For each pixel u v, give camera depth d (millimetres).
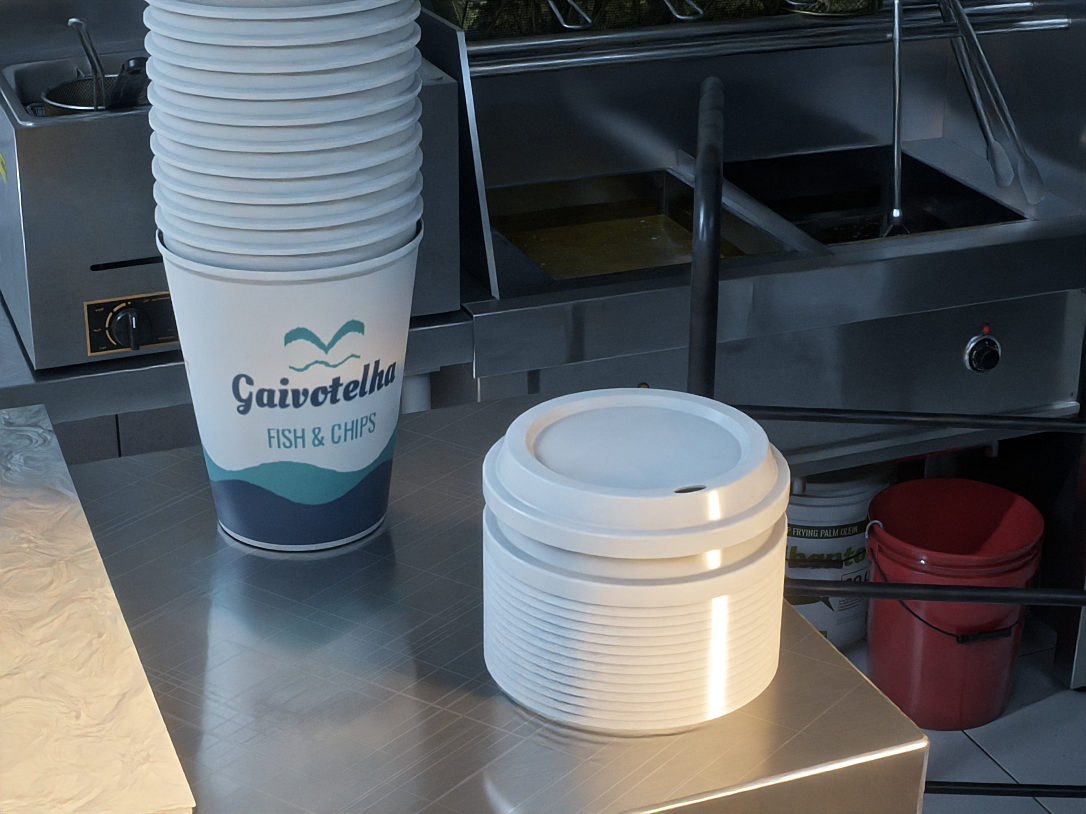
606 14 3129
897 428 3266
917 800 609
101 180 2527
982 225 3249
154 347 2639
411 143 667
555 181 3435
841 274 3003
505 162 3400
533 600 604
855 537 3610
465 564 702
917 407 3265
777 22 3203
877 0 3224
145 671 635
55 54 2805
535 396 833
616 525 586
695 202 2148
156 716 557
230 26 623
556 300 2854
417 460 777
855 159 3640
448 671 637
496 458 628
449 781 582
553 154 3427
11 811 514
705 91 2413
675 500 585
